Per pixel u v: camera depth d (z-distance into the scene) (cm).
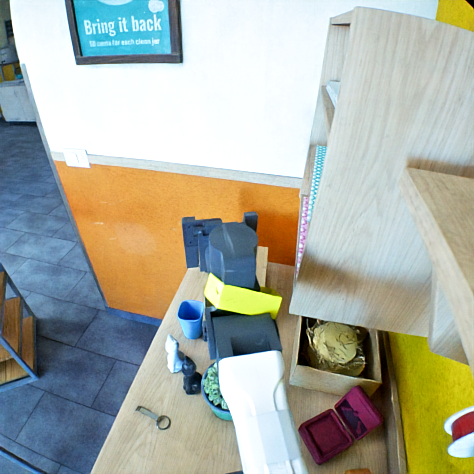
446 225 18.9
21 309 161.8
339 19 38.3
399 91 25.8
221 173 106.4
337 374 60.5
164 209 124.0
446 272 16.9
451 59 22.9
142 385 67.4
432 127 27.0
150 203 123.7
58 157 118.3
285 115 89.4
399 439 52.9
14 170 360.5
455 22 52.7
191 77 88.2
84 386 151.4
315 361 65.0
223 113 93.3
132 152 109.9
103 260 156.0
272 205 110.8
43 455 121.9
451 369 44.3
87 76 94.4
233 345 29.9
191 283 93.4
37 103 104.8
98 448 127.7
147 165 111.3
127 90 95.0
